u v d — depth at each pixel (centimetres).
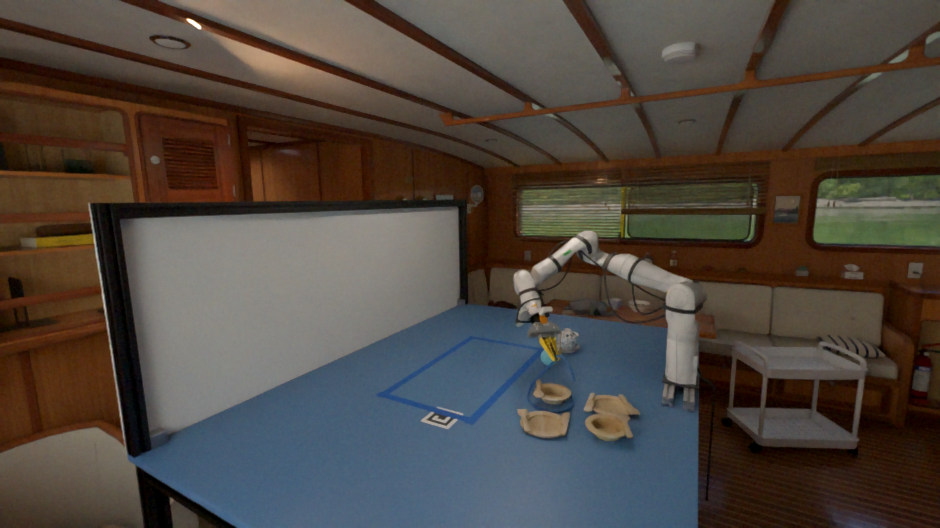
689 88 189.3
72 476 150.8
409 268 209.7
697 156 357.2
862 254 322.5
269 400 135.8
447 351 176.9
